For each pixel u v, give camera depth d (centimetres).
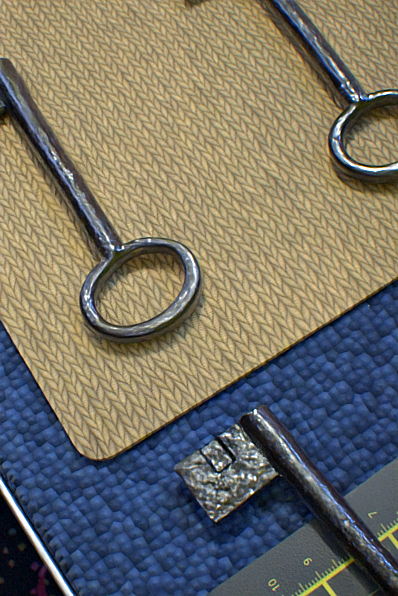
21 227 41.5
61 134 43.0
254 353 37.1
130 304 39.0
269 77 42.1
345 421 35.7
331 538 33.8
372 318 37.1
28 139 42.2
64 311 39.4
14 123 43.8
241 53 43.0
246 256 38.8
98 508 36.2
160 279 39.2
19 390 38.8
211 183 40.5
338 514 33.0
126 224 40.5
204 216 39.9
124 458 36.8
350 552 32.7
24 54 45.4
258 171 40.3
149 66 43.6
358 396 36.0
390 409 35.5
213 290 38.5
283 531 34.5
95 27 45.2
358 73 41.4
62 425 37.8
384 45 41.7
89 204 40.0
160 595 34.4
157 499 35.9
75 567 35.5
